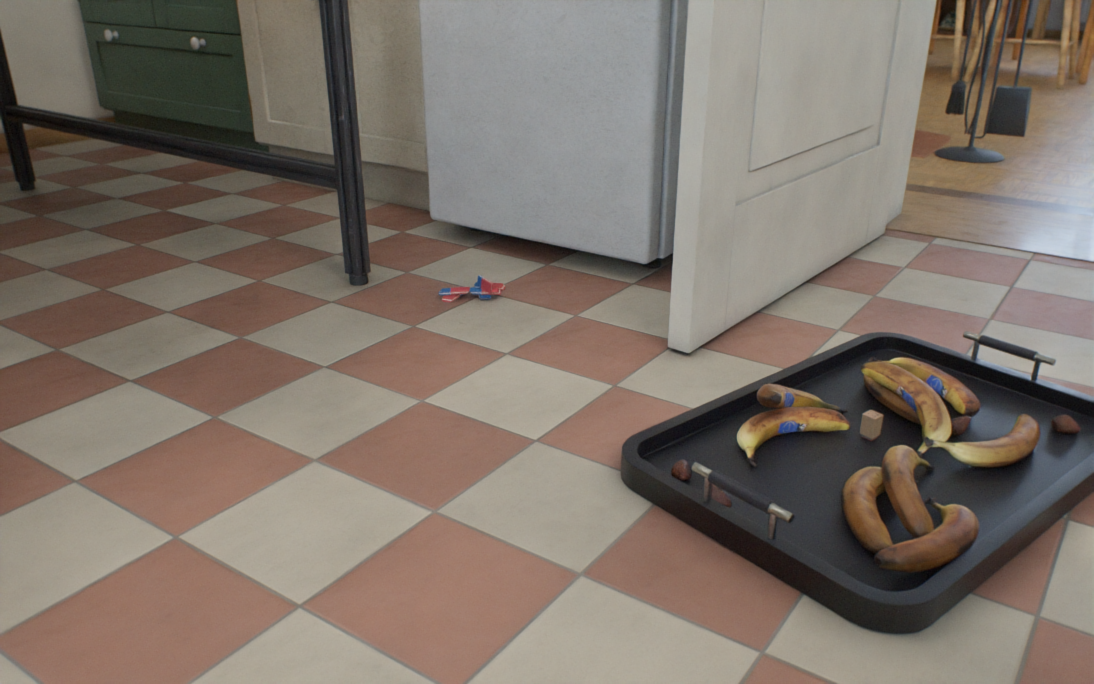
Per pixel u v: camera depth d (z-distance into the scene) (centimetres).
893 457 103.8
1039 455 114.1
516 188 183.8
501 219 188.8
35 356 143.8
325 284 174.3
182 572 94.6
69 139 297.0
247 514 104.2
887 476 101.6
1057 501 100.6
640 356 144.3
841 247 184.3
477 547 98.6
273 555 97.3
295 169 172.3
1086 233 206.1
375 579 93.6
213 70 256.5
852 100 169.0
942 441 112.1
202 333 152.4
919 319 158.8
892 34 177.4
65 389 133.2
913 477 102.4
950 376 127.9
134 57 275.5
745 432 114.4
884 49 174.8
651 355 144.6
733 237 145.1
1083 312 161.9
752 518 101.4
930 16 200.1
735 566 95.7
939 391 127.1
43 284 174.0
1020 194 238.2
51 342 148.8
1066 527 102.2
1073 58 435.8
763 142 144.9
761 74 138.4
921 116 345.4
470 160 188.1
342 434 121.2
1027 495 105.8
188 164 268.1
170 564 95.8
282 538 100.0
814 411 118.7
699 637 85.9
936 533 93.0
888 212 210.8
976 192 240.0
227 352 145.3
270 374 138.0
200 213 219.7
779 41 140.1
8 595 91.2
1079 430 118.8
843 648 84.6
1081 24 618.4
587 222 176.7
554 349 146.7
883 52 174.8
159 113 276.8
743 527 95.9
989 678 81.2
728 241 144.0
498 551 98.0
